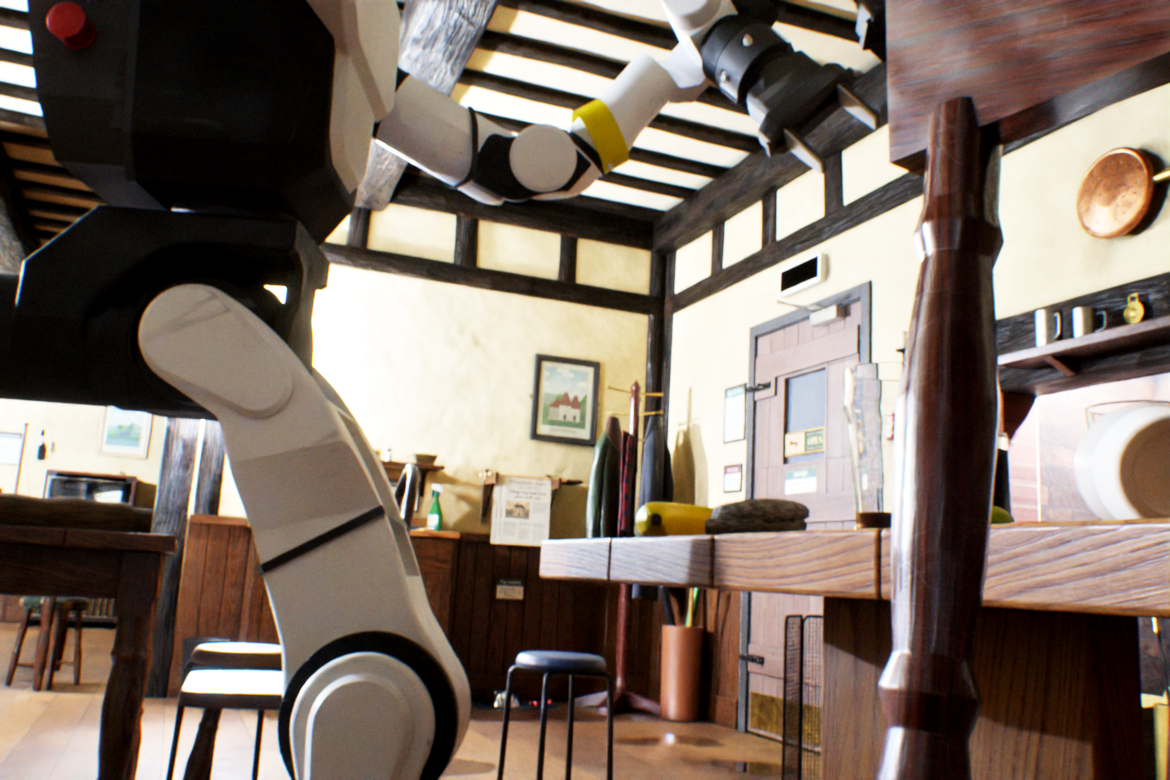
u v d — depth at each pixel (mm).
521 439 6167
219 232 896
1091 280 3487
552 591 6096
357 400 5836
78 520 1865
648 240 6671
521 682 5934
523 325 6283
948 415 340
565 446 6266
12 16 4562
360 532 866
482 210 6276
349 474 861
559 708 5651
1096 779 599
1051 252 3668
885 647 786
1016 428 3786
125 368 885
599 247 6558
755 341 5525
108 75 884
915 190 4400
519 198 1205
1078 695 617
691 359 6235
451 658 909
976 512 332
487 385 6139
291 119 886
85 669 6278
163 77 874
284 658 845
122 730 1775
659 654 6163
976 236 363
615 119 1227
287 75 881
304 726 800
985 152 376
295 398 858
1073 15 353
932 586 325
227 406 851
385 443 5859
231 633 5405
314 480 859
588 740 4628
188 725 4426
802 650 3546
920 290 369
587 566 884
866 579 528
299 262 921
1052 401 3874
